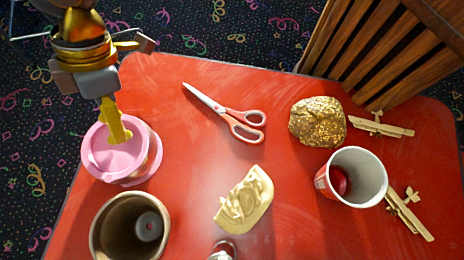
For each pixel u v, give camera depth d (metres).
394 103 0.455
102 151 0.415
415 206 0.436
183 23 1.498
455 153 0.467
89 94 0.285
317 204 0.439
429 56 0.336
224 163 0.465
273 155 0.470
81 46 0.261
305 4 1.538
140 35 0.337
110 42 0.288
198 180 0.455
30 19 1.455
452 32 0.268
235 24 1.491
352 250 0.414
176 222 0.431
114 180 0.391
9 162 1.219
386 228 0.424
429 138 0.478
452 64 0.335
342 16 0.429
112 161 0.409
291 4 1.539
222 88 0.518
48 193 1.167
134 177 0.405
